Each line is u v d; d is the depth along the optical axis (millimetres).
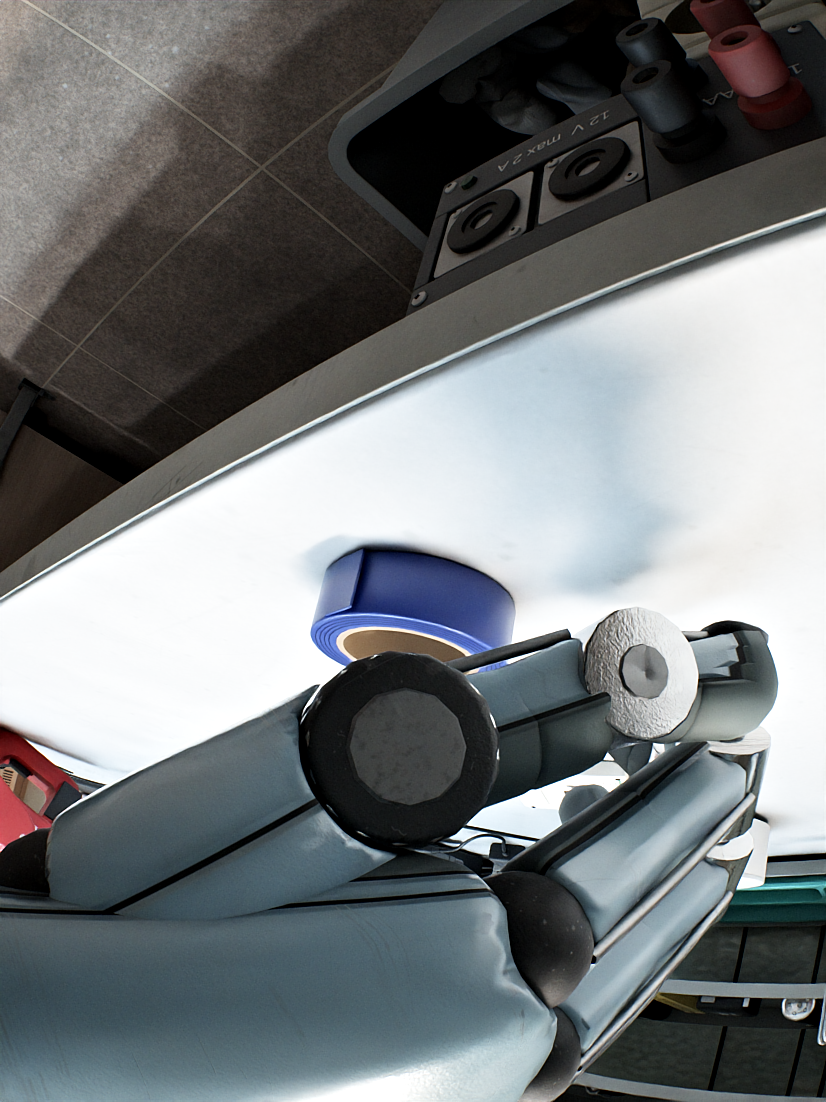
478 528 184
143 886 66
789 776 349
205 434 209
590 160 143
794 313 103
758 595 187
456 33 446
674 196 112
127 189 918
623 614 99
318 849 74
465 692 87
